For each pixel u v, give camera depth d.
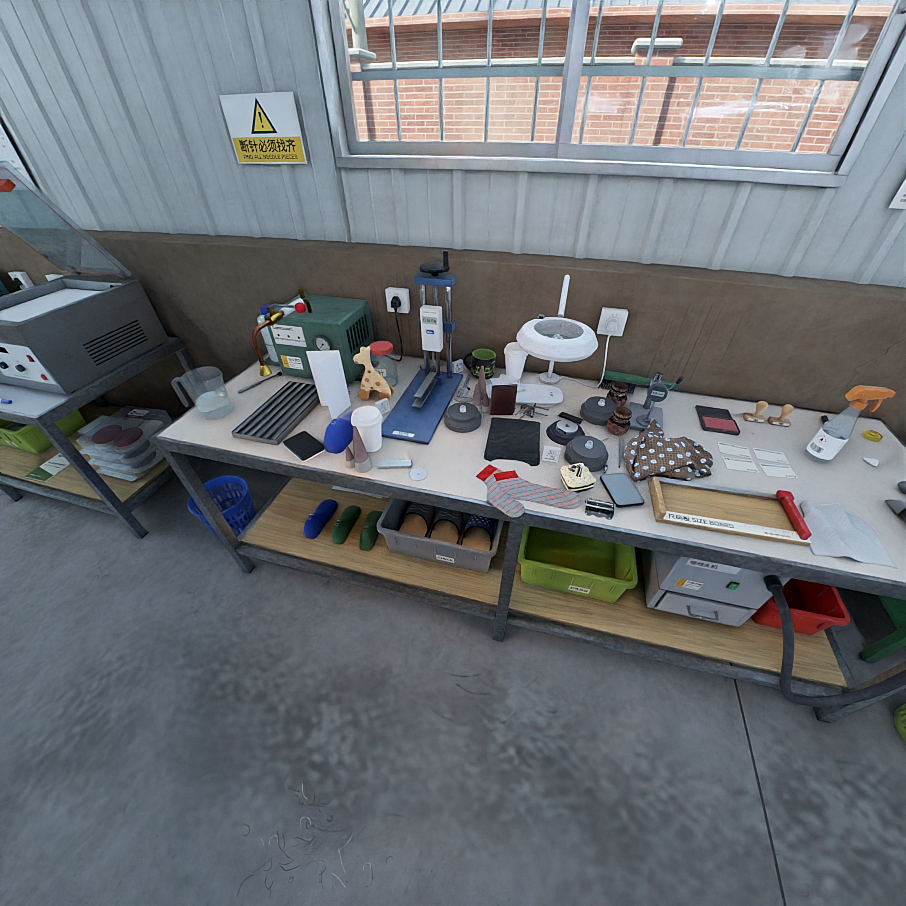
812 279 1.202
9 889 0.978
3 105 1.505
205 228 1.651
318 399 1.356
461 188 1.305
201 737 1.265
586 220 1.270
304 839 1.080
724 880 1.012
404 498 1.078
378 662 1.455
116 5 1.204
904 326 1.118
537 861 1.049
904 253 1.112
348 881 1.017
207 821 1.105
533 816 1.122
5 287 2.015
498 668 1.441
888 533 0.931
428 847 1.071
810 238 1.144
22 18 1.288
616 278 1.248
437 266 1.216
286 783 1.178
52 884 0.991
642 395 1.408
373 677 1.415
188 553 1.818
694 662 1.280
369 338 1.513
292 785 1.174
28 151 1.613
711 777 1.186
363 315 1.434
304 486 1.882
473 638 1.526
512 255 1.373
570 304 1.339
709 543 0.912
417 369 1.549
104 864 1.026
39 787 1.149
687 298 1.231
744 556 0.889
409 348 1.622
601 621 1.375
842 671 1.249
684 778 1.186
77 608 1.601
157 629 1.540
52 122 1.509
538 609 1.410
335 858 1.052
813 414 1.322
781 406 1.359
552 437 1.210
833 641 1.325
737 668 1.263
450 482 1.067
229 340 1.849
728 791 1.159
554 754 1.238
